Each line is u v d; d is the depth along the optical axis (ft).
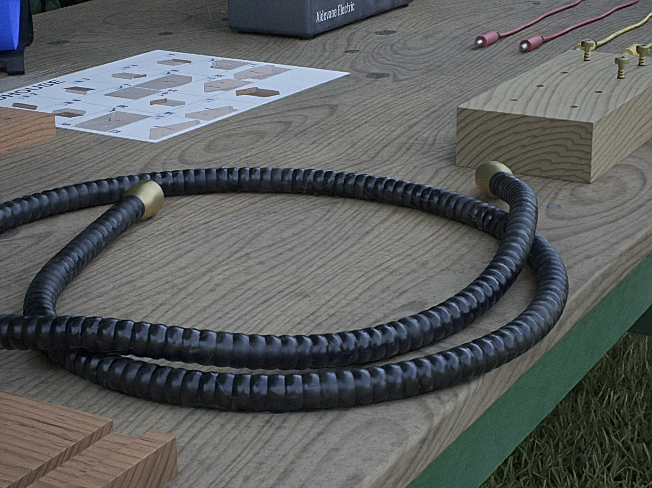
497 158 2.907
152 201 2.613
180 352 1.905
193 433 1.816
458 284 2.306
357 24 4.495
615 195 2.748
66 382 1.969
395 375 1.873
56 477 1.634
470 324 2.145
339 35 4.327
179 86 3.692
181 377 1.871
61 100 3.565
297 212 2.677
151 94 3.611
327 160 3.012
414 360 1.902
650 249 2.600
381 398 1.872
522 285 2.297
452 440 1.901
